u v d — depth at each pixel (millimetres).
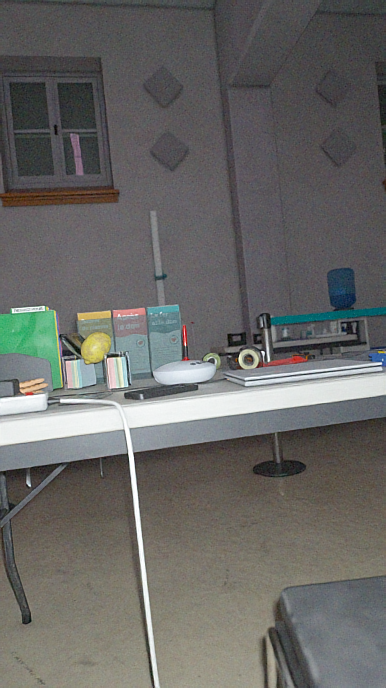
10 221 4400
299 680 590
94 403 934
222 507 2322
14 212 4407
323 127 5000
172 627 1395
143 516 2304
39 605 1587
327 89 4929
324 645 579
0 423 833
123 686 1174
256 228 4625
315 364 1129
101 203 4559
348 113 5056
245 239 4603
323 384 949
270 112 4657
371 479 2517
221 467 3020
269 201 4651
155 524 2189
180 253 4703
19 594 1426
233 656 1244
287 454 3176
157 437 918
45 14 4467
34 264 4439
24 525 2339
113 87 4585
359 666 538
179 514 2284
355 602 661
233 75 4414
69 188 4683
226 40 4465
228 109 4616
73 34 4516
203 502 2417
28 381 1185
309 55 4974
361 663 543
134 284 4615
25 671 1265
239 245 4700
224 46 4543
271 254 4653
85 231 4529
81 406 926
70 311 4499
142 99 4638
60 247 4484
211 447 3584
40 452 876
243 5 3935
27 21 4436
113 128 4583
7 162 4643
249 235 4611
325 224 5000
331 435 3594
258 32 3801
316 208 4981
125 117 4606
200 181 4745
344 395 956
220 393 921
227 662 1224
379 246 5118
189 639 1332
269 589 1548
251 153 4618
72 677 1224
